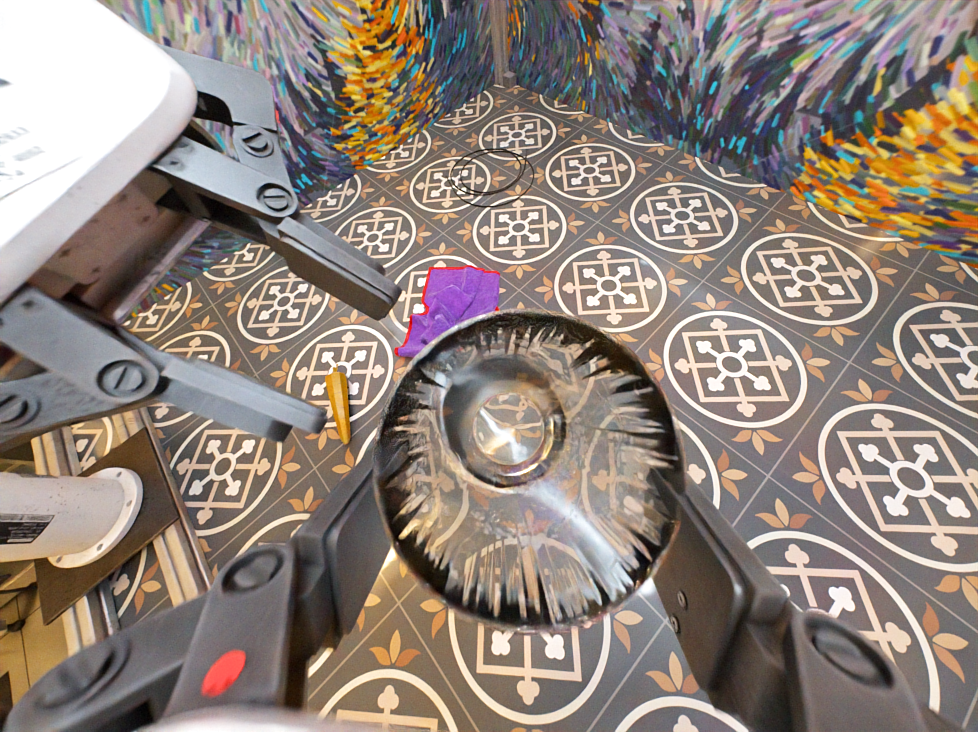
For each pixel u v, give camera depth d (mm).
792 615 53
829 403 437
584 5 641
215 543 450
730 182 633
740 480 409
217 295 662
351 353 562
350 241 686
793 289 516
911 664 323
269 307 631
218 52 518
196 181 88
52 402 75
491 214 672
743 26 504
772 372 463
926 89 424
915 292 491
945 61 402
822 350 469
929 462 395
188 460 510
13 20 69
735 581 58
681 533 75
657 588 85
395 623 386
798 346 475
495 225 657
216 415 89
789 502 393
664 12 561
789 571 365
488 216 671
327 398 529
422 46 713
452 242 650
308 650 61
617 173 682
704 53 558
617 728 327
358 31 622
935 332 461
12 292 70
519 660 358
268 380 557
